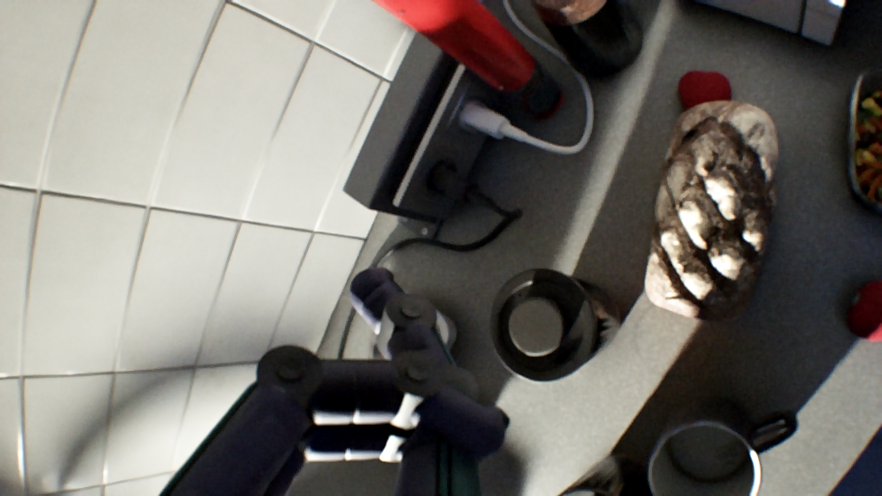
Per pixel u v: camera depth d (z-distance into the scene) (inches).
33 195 11.48
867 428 10.59
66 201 12.43
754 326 13.25
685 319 14.67
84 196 12.91
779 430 10.11
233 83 14.95
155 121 13.55
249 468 2.29
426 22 11.59
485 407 3.10
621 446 15.53
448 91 16.30
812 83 12.30
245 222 18.42
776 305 12.87
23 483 14.90
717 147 11.10
